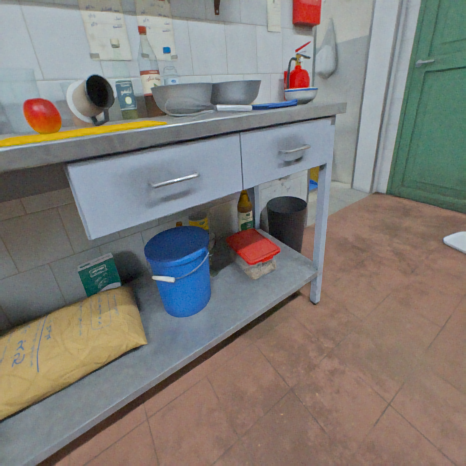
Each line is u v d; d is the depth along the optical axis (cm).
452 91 184.1
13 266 93.1
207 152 62.6
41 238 95.8
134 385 74.2
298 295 132.2
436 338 102.9
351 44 237.1
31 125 51.2
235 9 114.7
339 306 122.9
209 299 103.8
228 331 90.1
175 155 57.9
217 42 114.3
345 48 243.0
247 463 72.3
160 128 52.8
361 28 225.8
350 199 241.1
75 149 44.9
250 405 86.2
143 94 94.1
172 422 83.3
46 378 69.2
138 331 83.4
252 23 121.7
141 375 76.8
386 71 209.1
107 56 91.5
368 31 221.5
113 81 95.0
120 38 92.1
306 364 97.8
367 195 246.7
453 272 137.6
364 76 225.4
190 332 90.2
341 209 222.5
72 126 88.3
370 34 212.0
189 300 93.7
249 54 125.7
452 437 73.7
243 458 73.4
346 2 231.0
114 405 69.9
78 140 44.8
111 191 51.9
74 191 49.6
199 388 92.8
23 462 59.2
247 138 68.5
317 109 79.7
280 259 126.2
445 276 135.3
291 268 118.9
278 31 131.4
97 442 79.8
